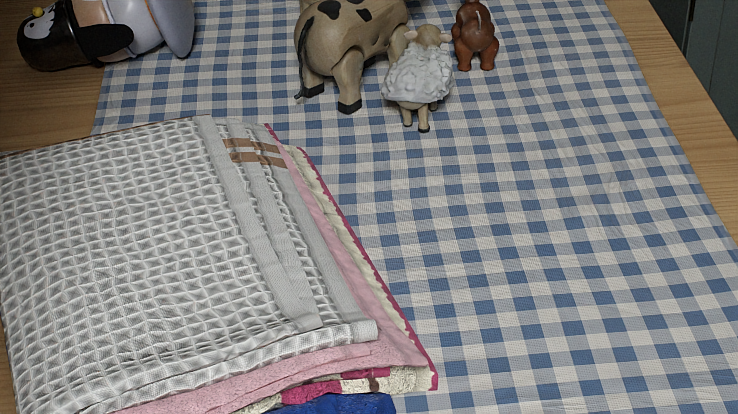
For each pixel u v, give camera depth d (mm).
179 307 509
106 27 746
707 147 694
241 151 623
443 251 618
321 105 751
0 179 601
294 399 499
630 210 642
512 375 538
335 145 710
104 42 751
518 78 771
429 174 680
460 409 521
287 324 480
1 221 575
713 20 1735
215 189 584
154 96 768
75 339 497
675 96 746
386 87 694
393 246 623
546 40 815
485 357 549
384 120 732
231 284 521
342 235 618
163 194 583
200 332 495
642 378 533
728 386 527
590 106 737
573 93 752
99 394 461
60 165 607
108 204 577
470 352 552
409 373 525
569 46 806
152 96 769
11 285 539
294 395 500
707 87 1809
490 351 552
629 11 850
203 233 554
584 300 581
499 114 733
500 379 536
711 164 679
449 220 641
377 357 494
